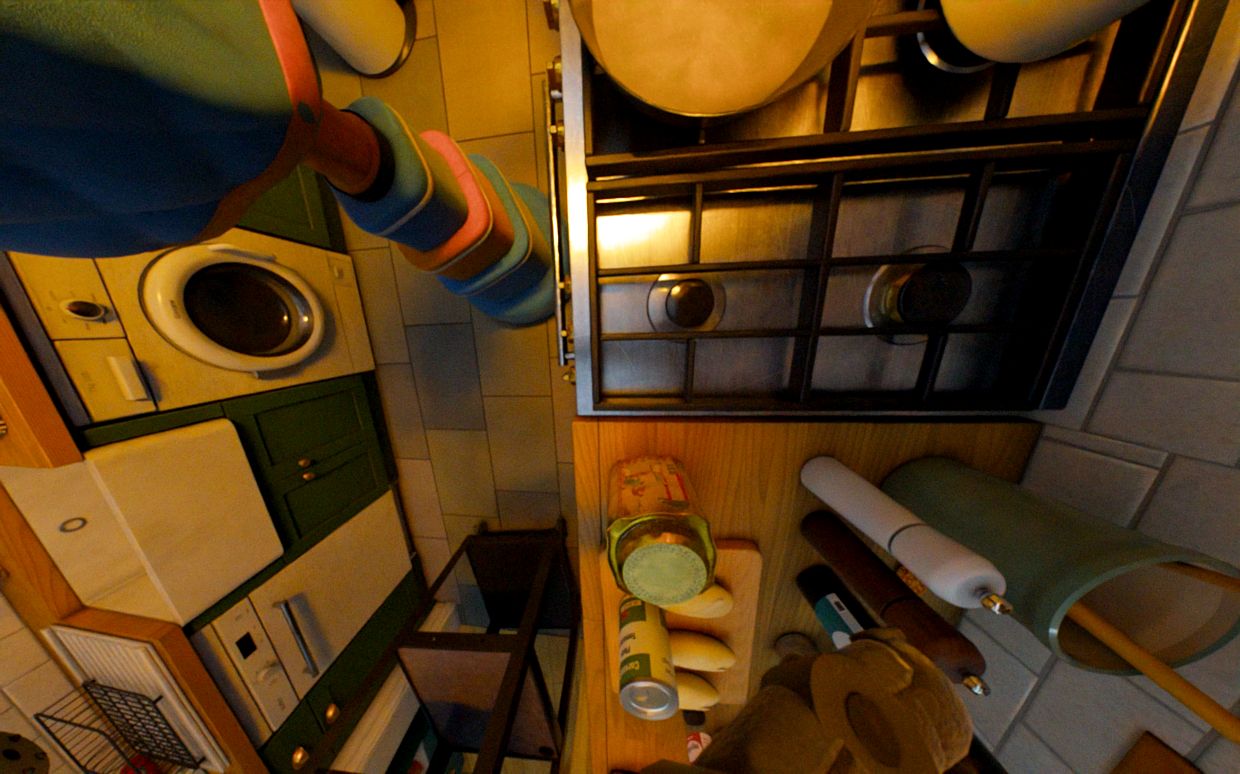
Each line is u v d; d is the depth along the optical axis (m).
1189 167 0.216
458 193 0.556
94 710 0.854
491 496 1.531
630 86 0.246
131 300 0.666
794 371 0.313
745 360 0.338
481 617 1.801
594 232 0.286
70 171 0.162
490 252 0.700
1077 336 0.260
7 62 0.119
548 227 0.979
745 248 0.307
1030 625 0.209
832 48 0.198
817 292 0.275
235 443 0.829
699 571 0.244
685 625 0.411
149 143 0.171
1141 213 0.231
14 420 0.522
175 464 0.707
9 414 0.519
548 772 2.204
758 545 0.385
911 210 0.279
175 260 0.715
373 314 1.339
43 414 0.539
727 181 0.263
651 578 0.252
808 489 0.343
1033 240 0.272
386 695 1.338
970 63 0.242
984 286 0.287
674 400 0.336
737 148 0.252
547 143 0.430
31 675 0.758
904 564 0.222
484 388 1.368
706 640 0.389
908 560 0.217
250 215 0.885
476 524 1.598
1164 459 0.229
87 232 0.196
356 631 1.243
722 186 0.273
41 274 0.552
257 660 0.885
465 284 0.793
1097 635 0.207
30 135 0.143
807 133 0.273
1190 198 0.216
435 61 1.037
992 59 0.211
